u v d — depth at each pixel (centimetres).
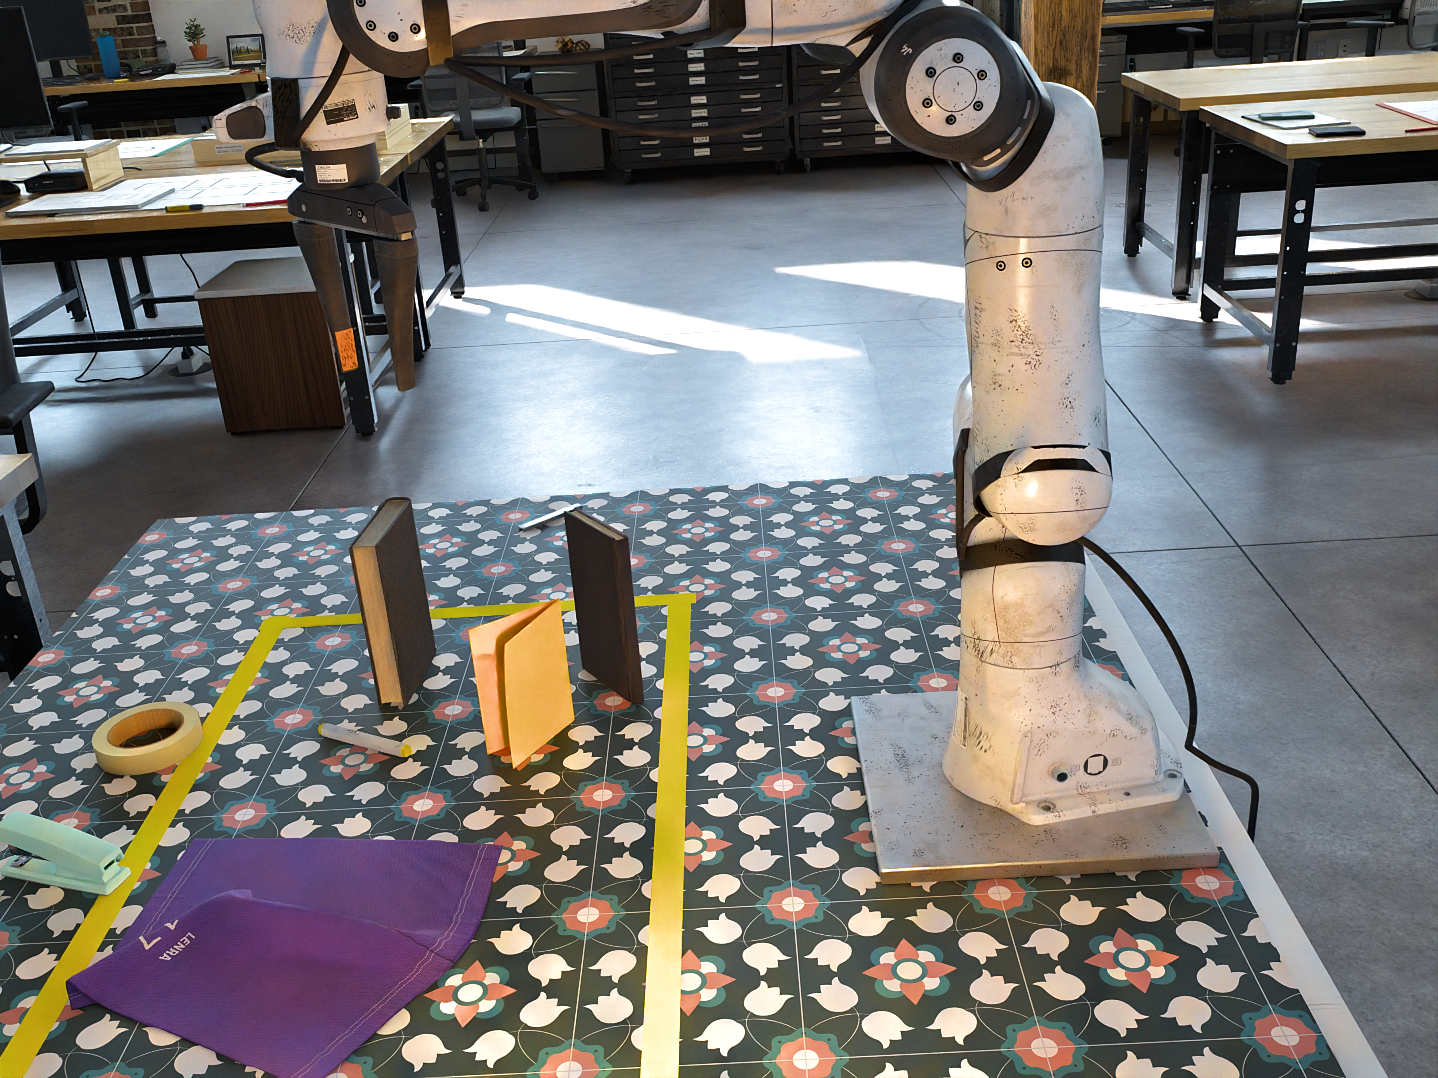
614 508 204.1
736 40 104.6
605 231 717.8
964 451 120.2
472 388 492.4
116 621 180.6
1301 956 112.1
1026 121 103.2
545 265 657.2
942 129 100.3
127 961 118.5
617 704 153.8
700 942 117.7
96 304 643.6
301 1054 108.6
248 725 154.8
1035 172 106.8
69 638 177.0
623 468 412.9
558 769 142.9
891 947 115.7
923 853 124.0
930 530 190.1
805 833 130.5
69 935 123.9
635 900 123.3
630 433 439.9
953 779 132.9
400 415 470.5
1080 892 120.4
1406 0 802.9
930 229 674.2
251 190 448.3
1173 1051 103.6
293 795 141.7
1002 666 125.3
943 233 664.7
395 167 482.2
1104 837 124.4
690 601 175.3
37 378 539.0
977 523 122.3
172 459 445.2
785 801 135.3
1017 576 122.1
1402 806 242.8
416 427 458.3
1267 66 566.2
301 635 173.7
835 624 167.4
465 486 407.9
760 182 814.0
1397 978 205.8
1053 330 111.1
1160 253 603.6
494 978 115.4
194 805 141.2
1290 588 318.2
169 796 142.9
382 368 480.2
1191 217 527.5
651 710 152.2
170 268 703.9
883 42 103.1
